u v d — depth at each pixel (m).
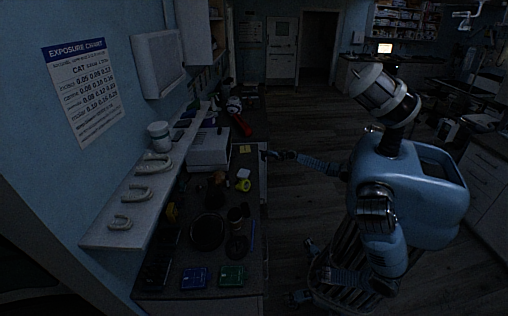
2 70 0.267
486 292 1.083
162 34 0.791
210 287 0.591
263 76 5.004
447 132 1.750
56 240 0.342
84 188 0.436
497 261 1.254
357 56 4.755
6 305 0.917
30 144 0.311
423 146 0.655
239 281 0.604
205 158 1.063
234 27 4.120
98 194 0.482
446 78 3.495
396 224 0.451
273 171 2.297
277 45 4.413
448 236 0.485
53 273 0.397
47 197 0.333
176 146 0.782
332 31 6.051
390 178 0.522
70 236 0.372
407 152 0.606
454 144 2.839
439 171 0.569
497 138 1.471
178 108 1.108
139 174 0.615
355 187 0.579
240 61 4.770
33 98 0.321
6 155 0.268
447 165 0.610
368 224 0.455
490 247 1.333
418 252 0.590
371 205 0.476
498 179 1.299
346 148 2.753
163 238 0.685
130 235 0.429
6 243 0.619
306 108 3.964
